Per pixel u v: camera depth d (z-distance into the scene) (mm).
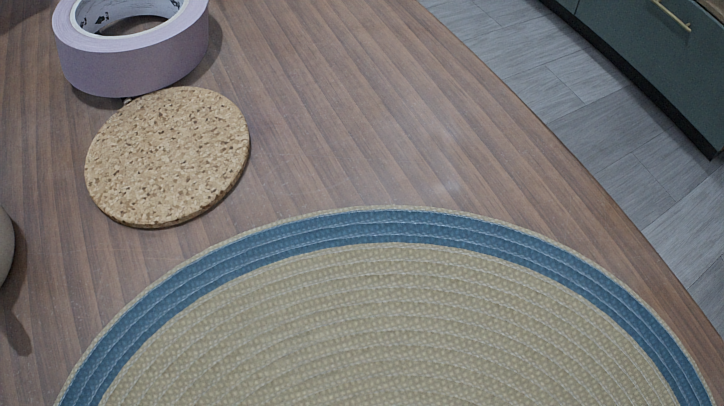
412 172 282
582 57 1511
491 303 229
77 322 225
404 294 234
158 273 243
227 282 235
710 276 1069
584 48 1540
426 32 354
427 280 237
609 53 1499
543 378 209
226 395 202
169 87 318
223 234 257
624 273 248
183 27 295
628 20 1299
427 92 318
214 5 372
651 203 1193
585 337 219
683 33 1141
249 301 230
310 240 249
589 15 1430
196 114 295
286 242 247
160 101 302
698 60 1132
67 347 217
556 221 266
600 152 1285
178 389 204
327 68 329
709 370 213
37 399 199
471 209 269
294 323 223
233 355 213
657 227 1151
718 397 204
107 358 208
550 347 217
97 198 259
